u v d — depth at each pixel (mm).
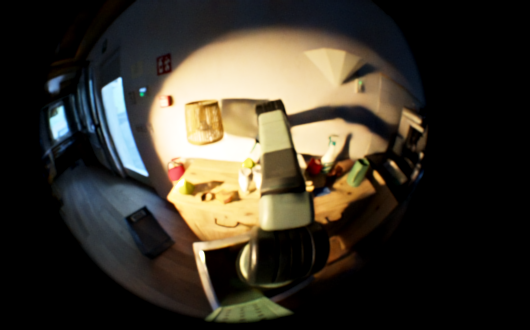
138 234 759
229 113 777
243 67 661
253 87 693
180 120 864
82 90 1226
